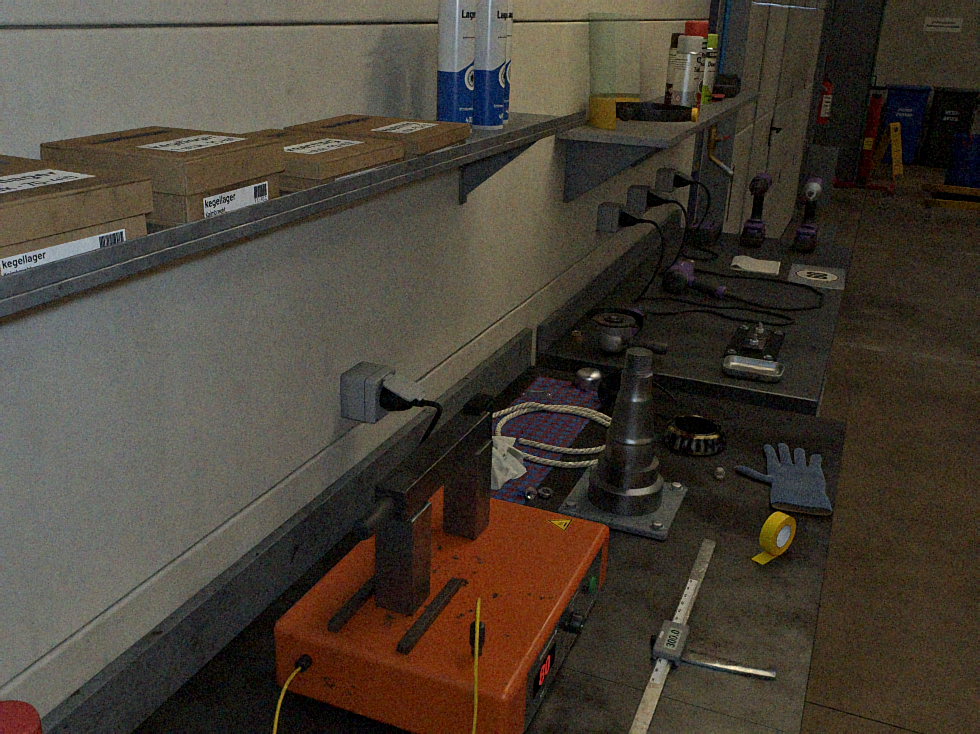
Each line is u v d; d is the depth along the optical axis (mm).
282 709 1122
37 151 848
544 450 1796
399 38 1421
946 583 3055
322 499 1410
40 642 953
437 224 1659
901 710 2488
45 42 836
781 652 1256
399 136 1120
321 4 1218
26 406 886
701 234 3397
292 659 1110
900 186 10193
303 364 1327
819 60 7965
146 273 1004
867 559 3173
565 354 2295
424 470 1106
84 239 680
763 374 2158
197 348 1104
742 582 1406
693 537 1521
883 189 9128
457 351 1856
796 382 2176
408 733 1093
